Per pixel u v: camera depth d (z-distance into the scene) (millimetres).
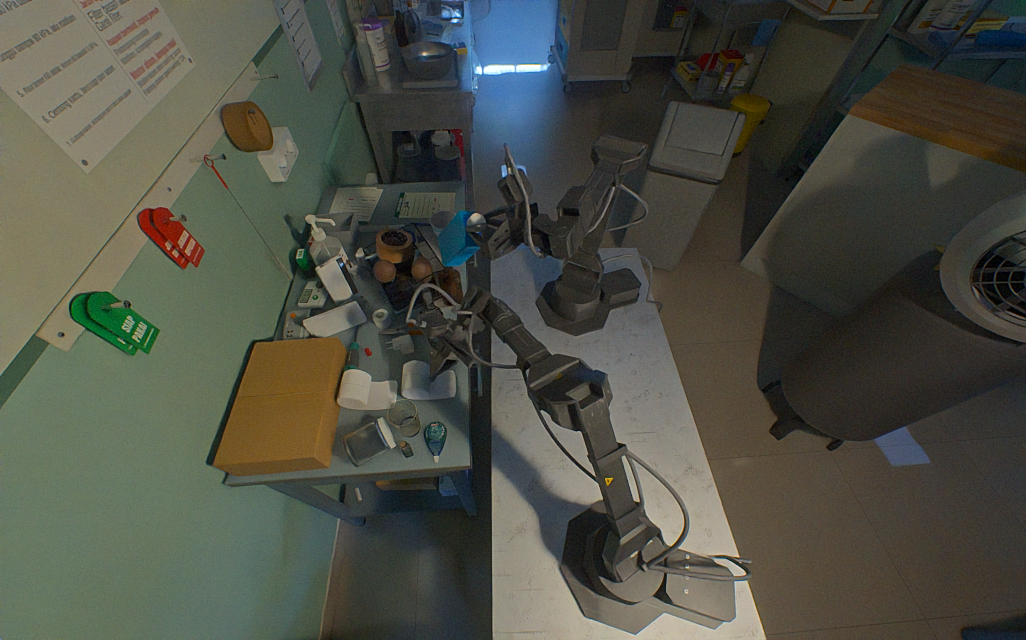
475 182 2816
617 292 1034
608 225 2534
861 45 2172
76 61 571
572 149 3086
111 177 617
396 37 2204
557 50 3800
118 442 603
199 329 786
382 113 1878
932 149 1470
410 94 1790
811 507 1523
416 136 2540
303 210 1275
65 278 541
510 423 872
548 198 2705
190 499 737
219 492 815
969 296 871
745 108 2722
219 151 878
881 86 1658
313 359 893
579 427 523
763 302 2147
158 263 696
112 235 613
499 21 4876
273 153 1037
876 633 1293
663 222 2039
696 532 743
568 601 678
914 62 2269
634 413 887
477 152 3057
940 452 1653
